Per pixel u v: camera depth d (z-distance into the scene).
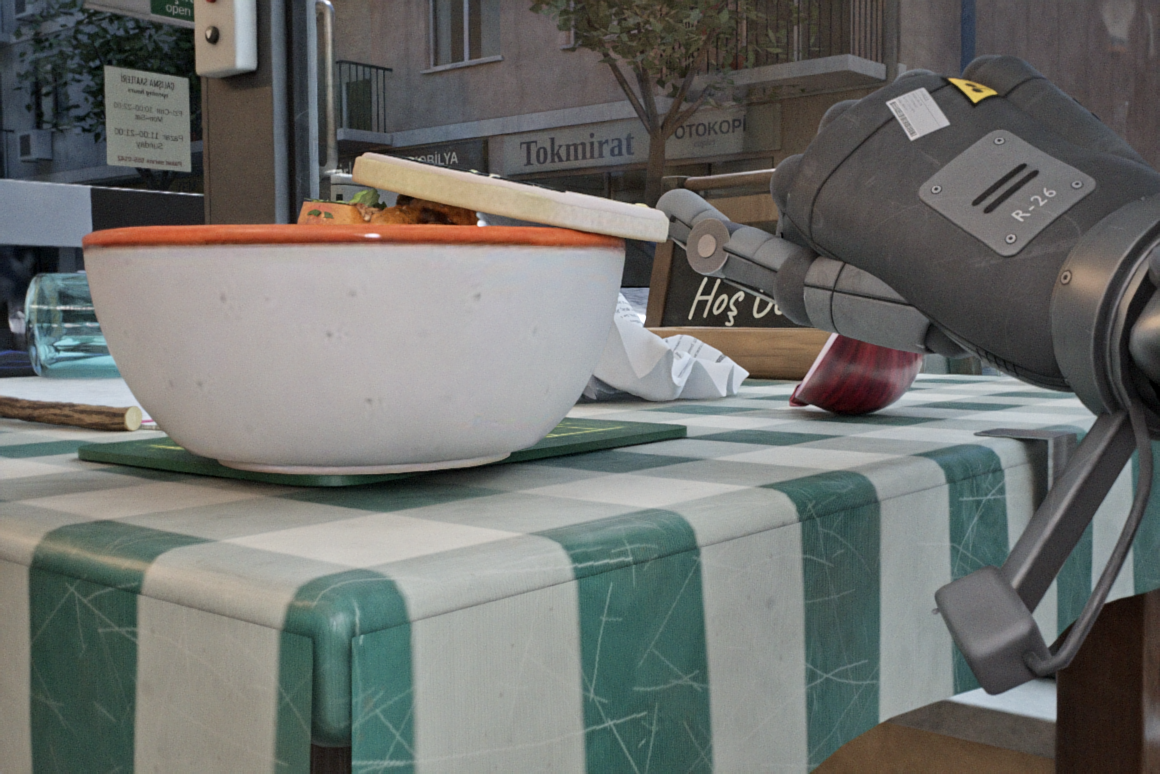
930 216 0.376
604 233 0.341
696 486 0.344
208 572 0.245
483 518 0.295
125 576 0.260
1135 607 0.719
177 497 0.331
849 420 0.537
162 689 0.249
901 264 0.380
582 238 0.338
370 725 0.224
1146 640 0.719
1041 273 0.351
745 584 0.313
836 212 0.397
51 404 0.532
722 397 0.677
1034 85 0.403
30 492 0.342
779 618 0.325
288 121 1.615
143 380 0.337
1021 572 0.312
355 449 0.329
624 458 0.409
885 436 0.471
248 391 0.318
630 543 0.282
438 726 0.236
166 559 0.256
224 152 1.667
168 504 0.319
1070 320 0.330
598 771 0.270
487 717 0.246
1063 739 0.749
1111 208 0.353
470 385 0.326
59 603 0.275
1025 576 0.312
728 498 0.323
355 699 0.221
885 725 1.072
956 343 0.385
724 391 0.658
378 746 0.225
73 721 0.272
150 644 0.252
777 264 0.430
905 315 0.387
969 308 0.364
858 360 0.536
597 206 0.337
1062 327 0.333
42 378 0.861
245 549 0.259
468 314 0.317
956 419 0.538
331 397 0.317
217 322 0.312
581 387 0.369
